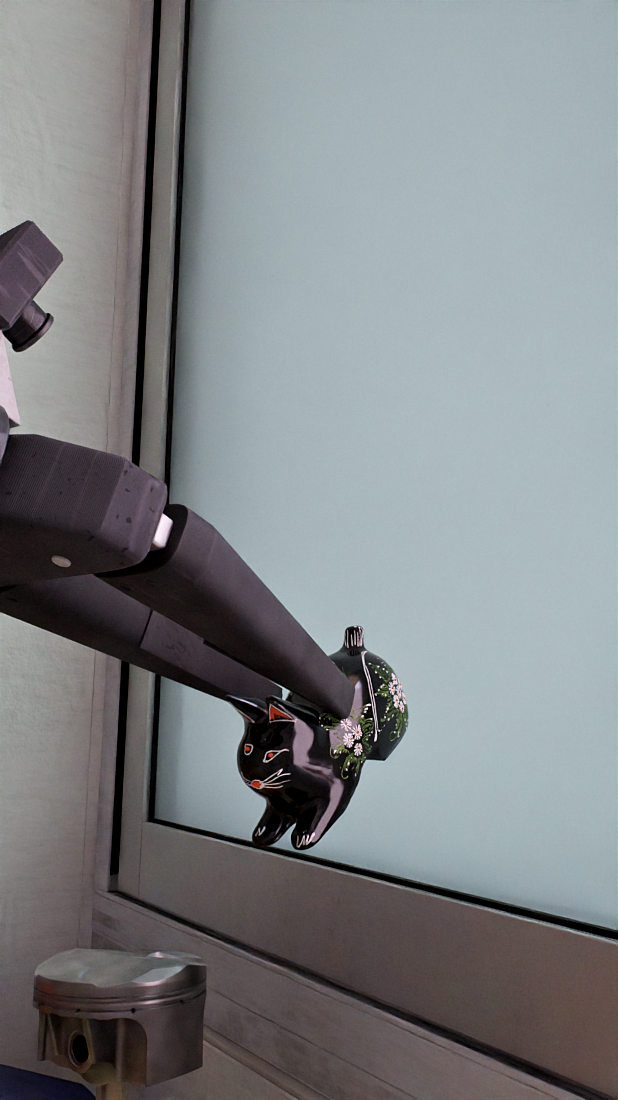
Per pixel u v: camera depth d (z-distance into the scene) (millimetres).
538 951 469
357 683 417
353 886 595
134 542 288
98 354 979
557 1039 455
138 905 831
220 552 310
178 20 973
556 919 469
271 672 365
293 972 627
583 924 456
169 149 960
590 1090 449
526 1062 482
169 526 301
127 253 1007
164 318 929
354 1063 564
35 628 915
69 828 910
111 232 1002
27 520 283
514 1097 462
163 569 297
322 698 383
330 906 613
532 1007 469
